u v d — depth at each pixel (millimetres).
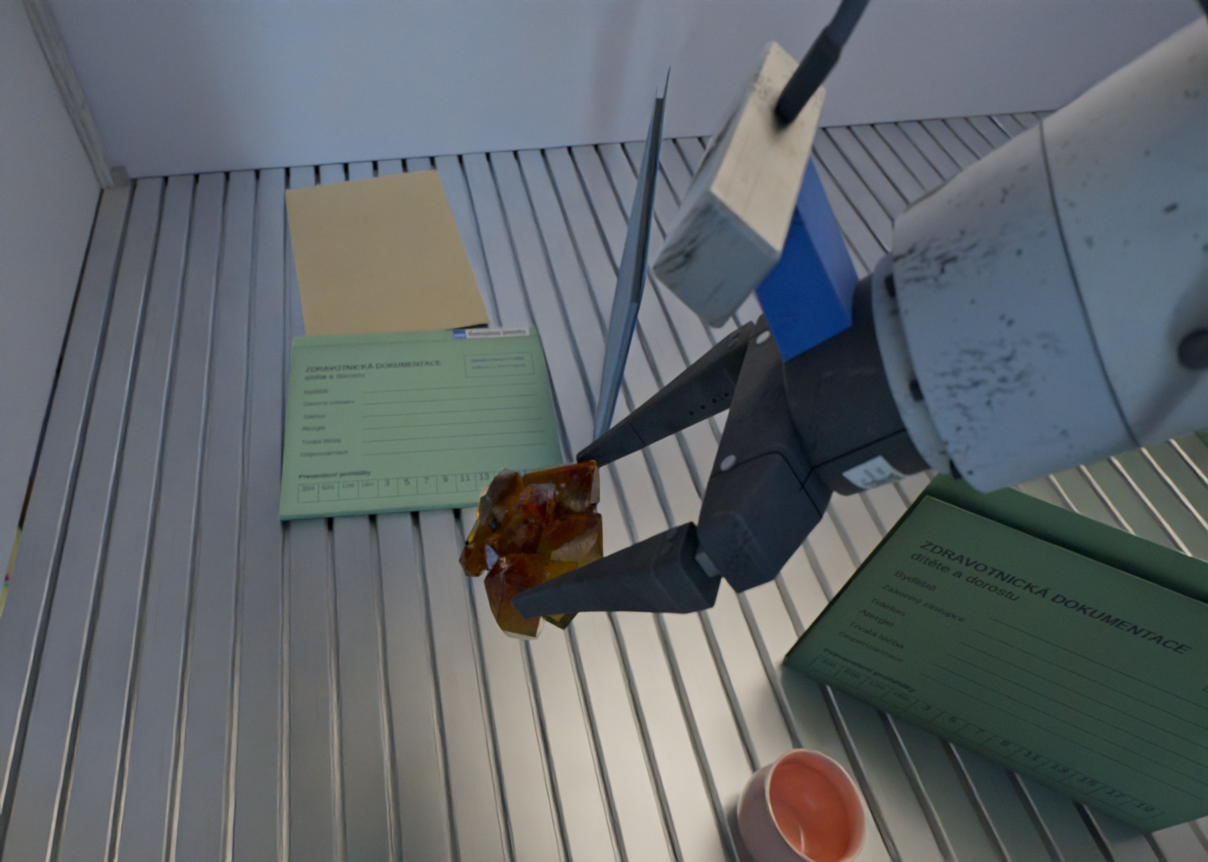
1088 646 433
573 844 514
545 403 734
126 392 737
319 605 611
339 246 869
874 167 1014
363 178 958
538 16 879
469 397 734
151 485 673
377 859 504
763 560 209
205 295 821
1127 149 136
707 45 944
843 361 192
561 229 911
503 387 744
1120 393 147
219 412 725
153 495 669
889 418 187
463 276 846
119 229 882
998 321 154
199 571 625
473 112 956
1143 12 1021
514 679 580
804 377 202
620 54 933
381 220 900
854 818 463
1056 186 146
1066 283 144
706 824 524
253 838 509
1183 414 146
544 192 954
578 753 549
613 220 925
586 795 533
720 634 608
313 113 919
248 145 936
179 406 728
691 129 1033
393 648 592
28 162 736
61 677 569
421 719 560
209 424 732
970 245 158
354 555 639
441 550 645
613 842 527
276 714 558
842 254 196
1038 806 539
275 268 851
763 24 937
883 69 1016
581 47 917
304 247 866
